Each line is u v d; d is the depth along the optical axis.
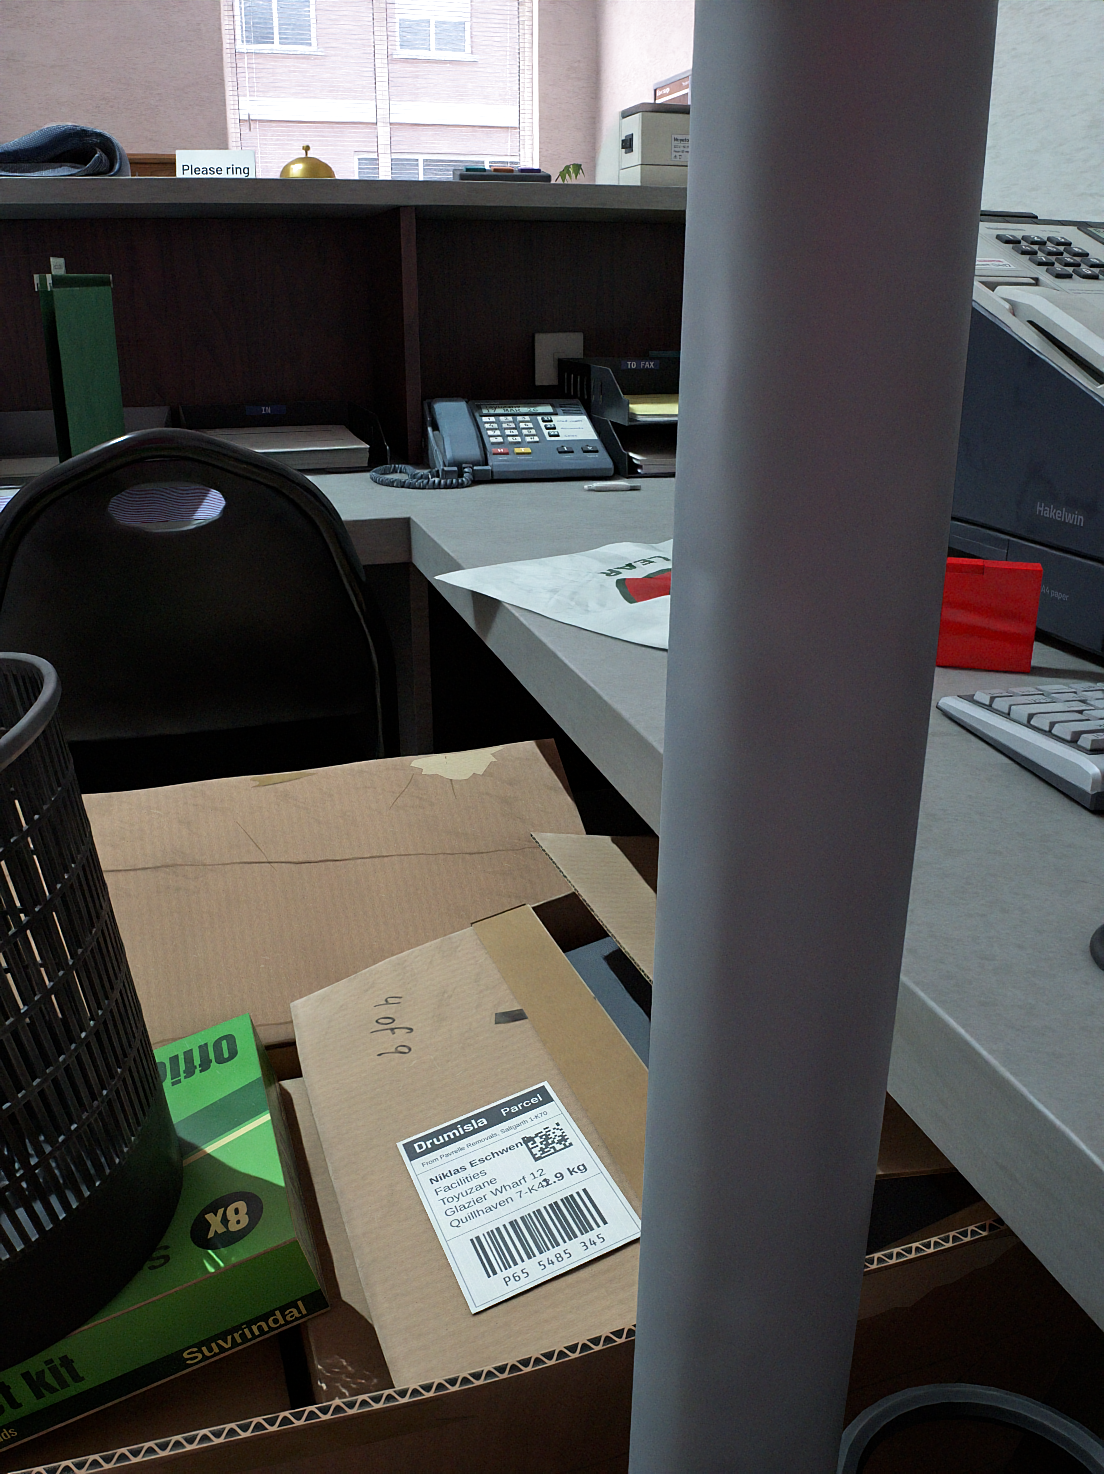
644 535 1.208
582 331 2.000
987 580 0.769
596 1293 0.621
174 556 1.137
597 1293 0.621
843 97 0.206
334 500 1.406
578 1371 0.385
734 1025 0.262
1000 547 0.864
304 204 1.532
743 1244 0.277
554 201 1.605
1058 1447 0.382
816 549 0.229
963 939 0.461
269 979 0.977
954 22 0.206
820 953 0.254
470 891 1.058
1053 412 0.796
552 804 1.124
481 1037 0.834
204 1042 0.902
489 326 1.955
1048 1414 0.387
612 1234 0.652
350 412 1.897
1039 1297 0.492
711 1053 0.267
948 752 0.647
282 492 1.147
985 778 0.612
